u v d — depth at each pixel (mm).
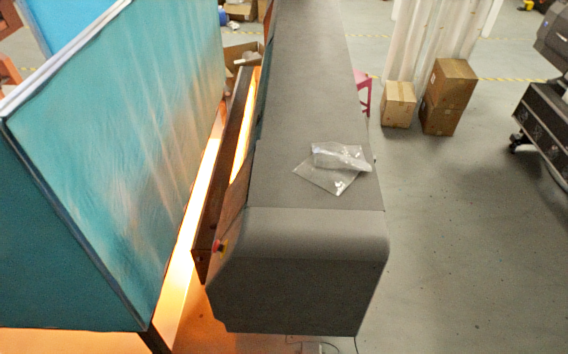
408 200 2831
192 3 1705
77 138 820
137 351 1752
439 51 3573
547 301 2208
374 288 1001
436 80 3251
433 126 3398
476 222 2670
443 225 2646
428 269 2370
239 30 5377
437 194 2881
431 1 3132
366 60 4663
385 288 2266
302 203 952
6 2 3178
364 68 4496
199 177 2670
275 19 2011
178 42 1540
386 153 3261
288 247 883
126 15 1060
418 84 3801
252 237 883
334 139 1166
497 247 2504
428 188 2931
